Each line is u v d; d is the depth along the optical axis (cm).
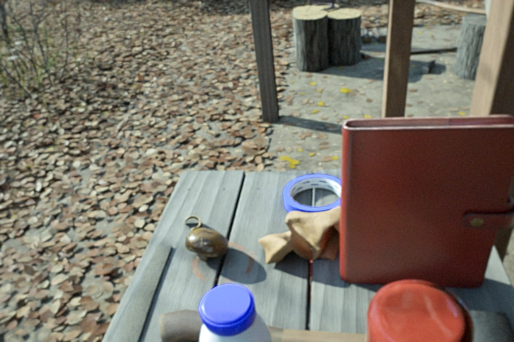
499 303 50.1
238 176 77.3
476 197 44.4
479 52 276.0
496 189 43.5
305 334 46.7
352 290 53.8
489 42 68.7
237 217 67.8
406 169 43.7
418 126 42.9
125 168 266.2
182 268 59.9
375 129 41.6
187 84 377.8
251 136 260.3
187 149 270.7
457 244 48.4
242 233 64.6
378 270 52.6
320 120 261.3
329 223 55.7
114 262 195.6
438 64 314.4
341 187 47.0
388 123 43.3
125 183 249.9
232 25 510.1
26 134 331.4
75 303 175.2
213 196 73.0
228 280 57.2
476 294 51.4
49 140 323.4
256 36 237.8
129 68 434.1
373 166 44.0
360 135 42.2
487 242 47.7
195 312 50.5
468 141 40.9
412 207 46.4
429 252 49.7
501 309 49.4
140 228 212.4
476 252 48.7
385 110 198.9
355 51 324.9
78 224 227.2
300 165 222.9
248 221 66.7
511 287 51.8
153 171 259.0
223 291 36.4
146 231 208.8
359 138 42.4
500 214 44.7
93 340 156.1
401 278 52.8
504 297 50.7
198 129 291.3
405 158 43.0
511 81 66.5
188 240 58.4
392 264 51.7
